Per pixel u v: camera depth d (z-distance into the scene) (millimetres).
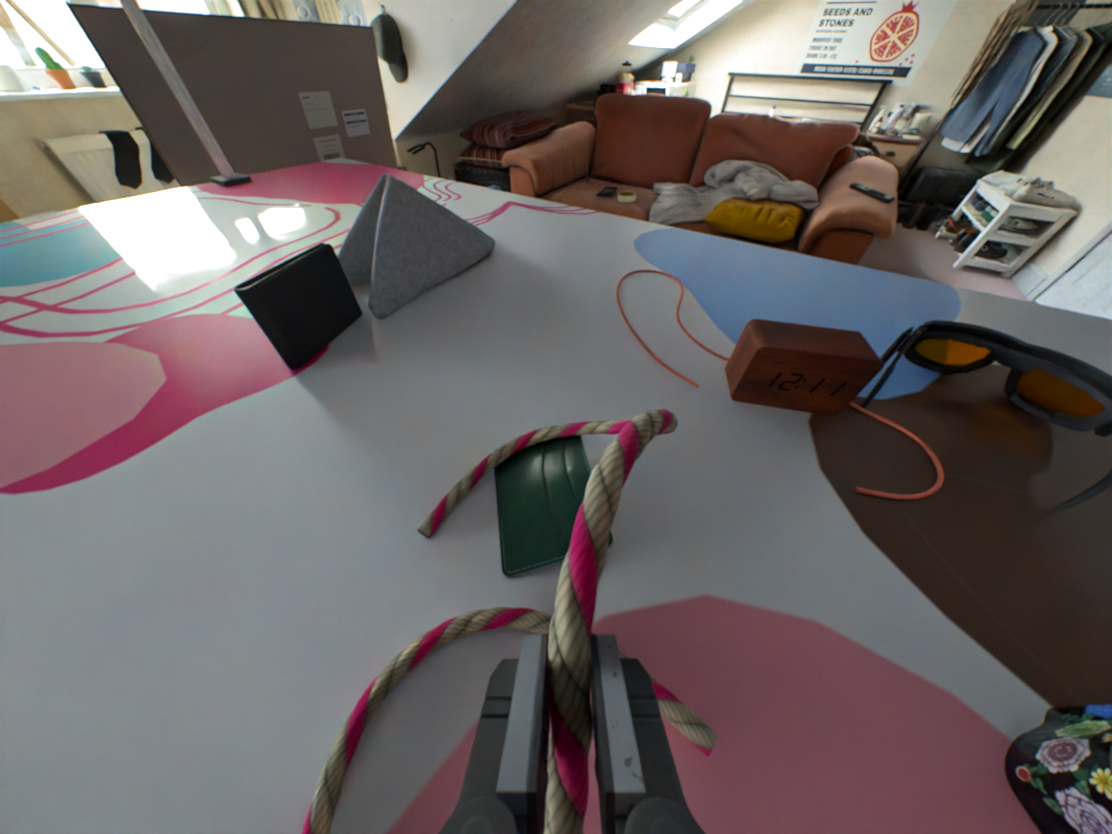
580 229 652
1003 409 336
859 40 3100
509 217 690
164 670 182
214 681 179
